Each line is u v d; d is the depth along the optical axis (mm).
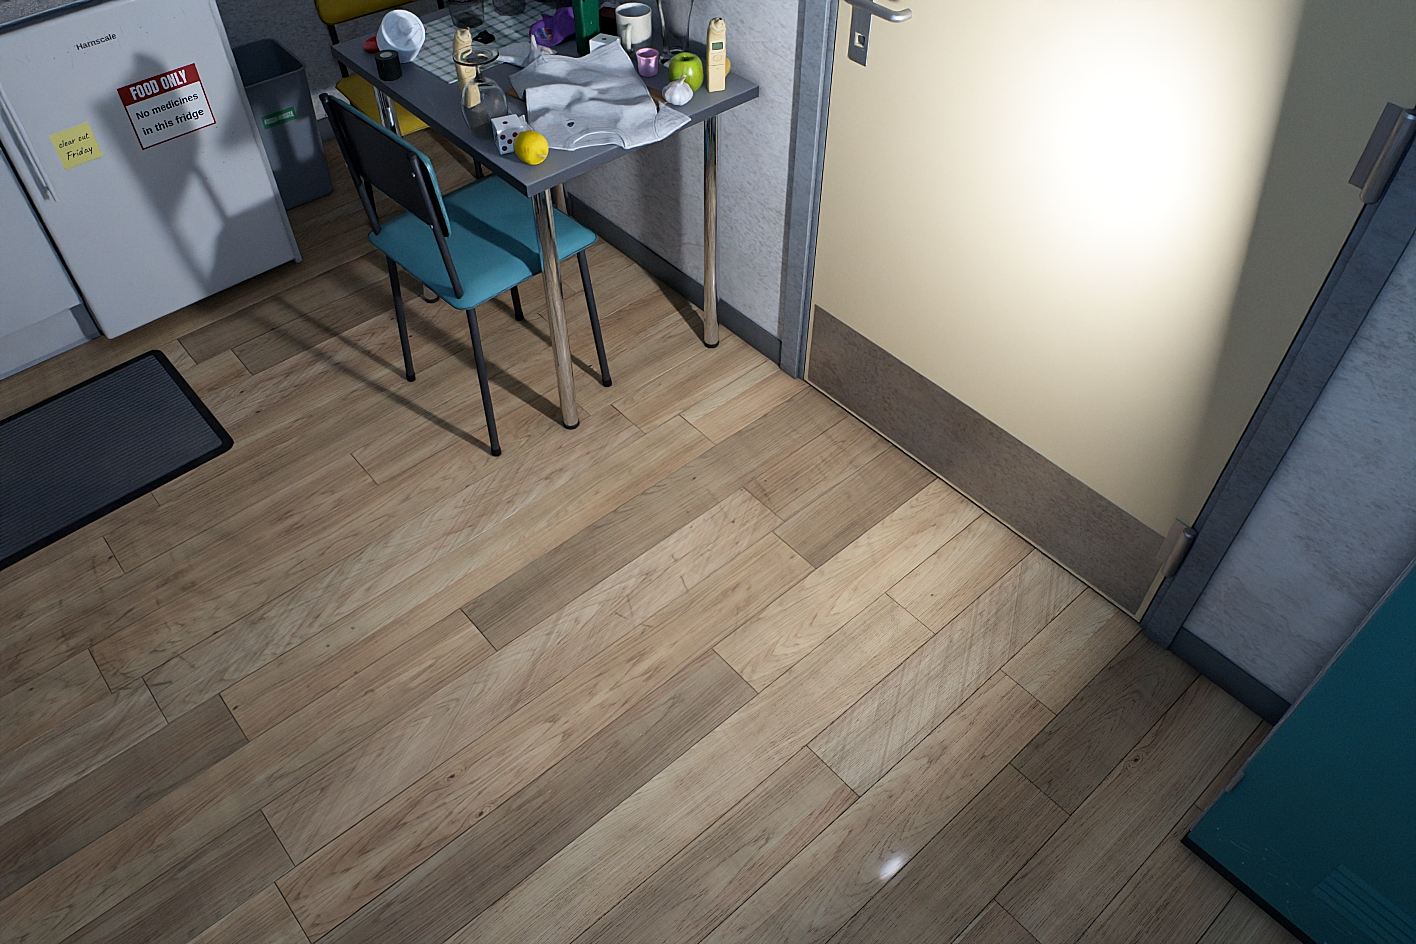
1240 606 1890
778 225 2389
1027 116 1722
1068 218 1762
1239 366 1648
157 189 2538
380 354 2700
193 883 1756
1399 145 1281
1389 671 1260
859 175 2102
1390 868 1413
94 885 1750
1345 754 1378
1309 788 1460
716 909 1735
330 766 1909
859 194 2130
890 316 2247
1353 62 1296
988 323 2032
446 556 2246
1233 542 1831
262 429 2511
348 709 1990
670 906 1738
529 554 2251
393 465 2430
